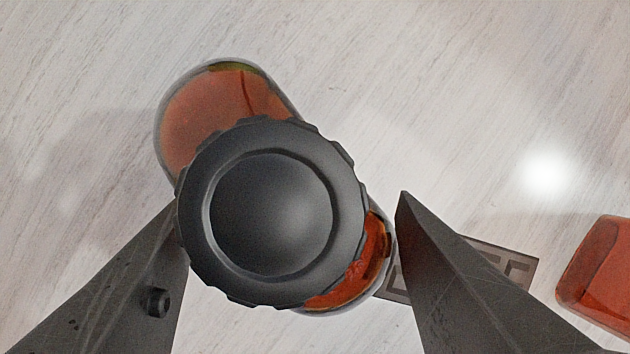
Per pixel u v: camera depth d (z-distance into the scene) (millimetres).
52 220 260
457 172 282
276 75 269
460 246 79
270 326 276
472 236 285
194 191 59
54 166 258
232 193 59
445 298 77
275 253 59
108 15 256
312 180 60
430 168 280
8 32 249
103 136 261
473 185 284
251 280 60
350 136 275
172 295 83
